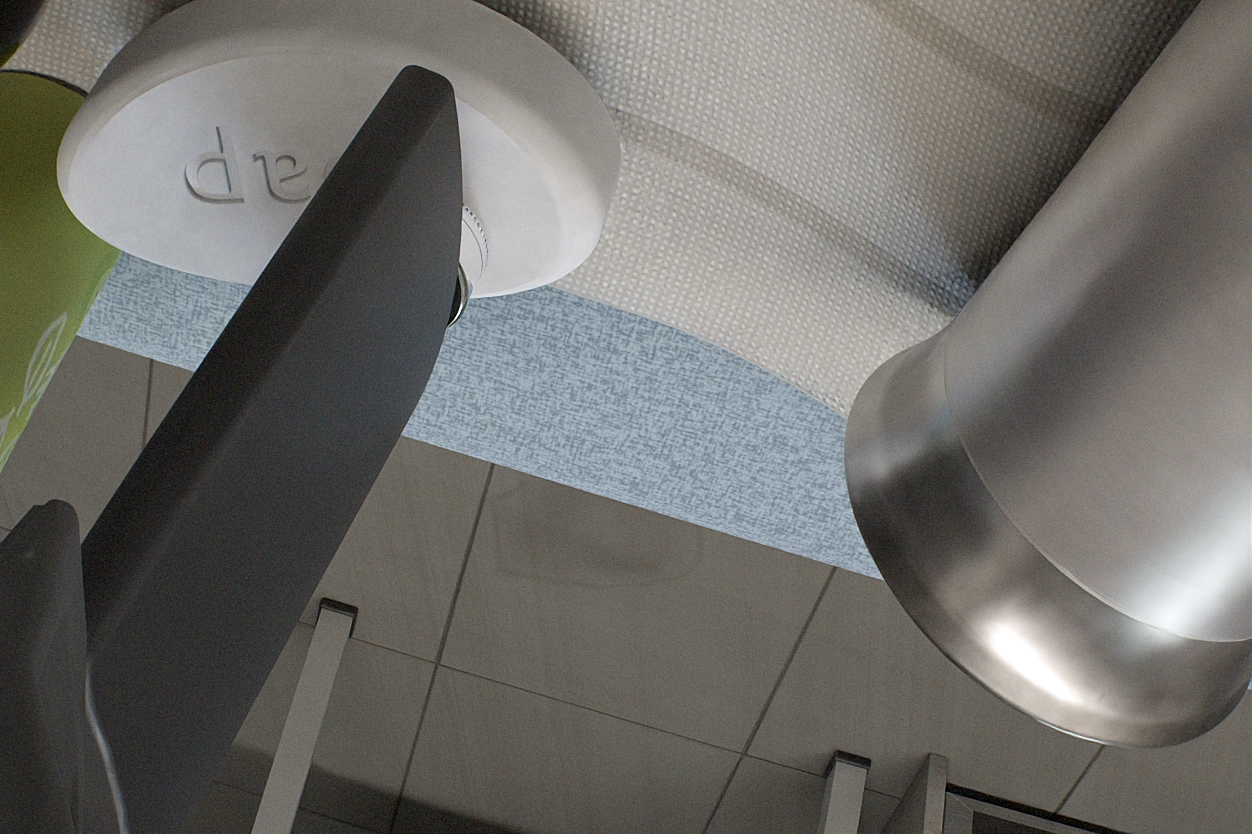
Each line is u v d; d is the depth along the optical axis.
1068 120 0.322
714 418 0.382
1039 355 0.280
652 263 0.357
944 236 0.343
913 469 0.303
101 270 0.350
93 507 1.789
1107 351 0.269
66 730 0.134
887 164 0.335
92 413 1.705
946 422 0.299
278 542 0.253
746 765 1.872
